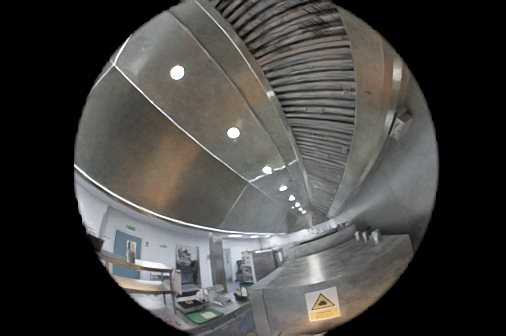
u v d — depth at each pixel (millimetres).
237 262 4630
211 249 2037
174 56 286
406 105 126
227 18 201
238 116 641
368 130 339
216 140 748
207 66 383
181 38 223
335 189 1095
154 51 214
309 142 745
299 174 1258
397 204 301
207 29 227
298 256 1028
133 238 1650
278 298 300
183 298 791
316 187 1404
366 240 464
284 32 206
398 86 102
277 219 2098
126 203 398
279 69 385
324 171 930
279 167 1094
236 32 255
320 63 259
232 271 4151
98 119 180
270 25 193
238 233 1300
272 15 150
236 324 513
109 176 306
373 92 203
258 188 1354
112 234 1047
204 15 158
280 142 851
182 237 3255
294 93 464
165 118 521
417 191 151
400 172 266
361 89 232
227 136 740
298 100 491
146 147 480
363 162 505
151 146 503
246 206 1295
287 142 860
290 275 488
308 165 1034
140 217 1888
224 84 478
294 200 1934
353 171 637
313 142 728
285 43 249
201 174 811
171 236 2885
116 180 348
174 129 586
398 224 273
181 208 737
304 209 2687
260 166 1039
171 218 682
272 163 1031
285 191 1551
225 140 762
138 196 478
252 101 580
